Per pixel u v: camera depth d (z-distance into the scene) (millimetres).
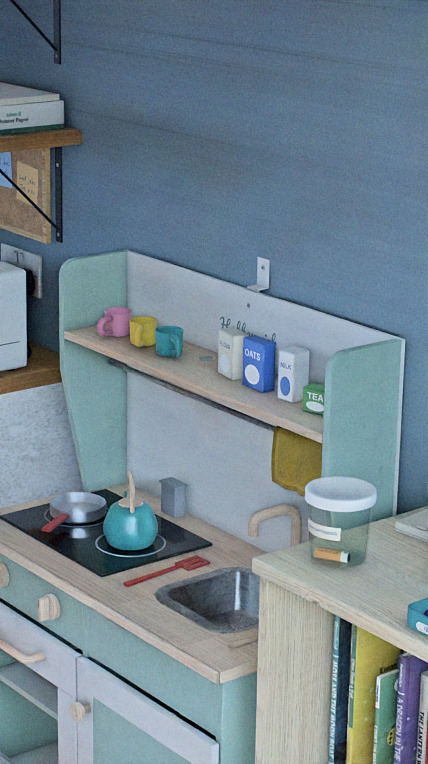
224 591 2834
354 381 2534
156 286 3050
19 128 3157
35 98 3173
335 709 2463
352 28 2590
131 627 2655
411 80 2511
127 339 3008
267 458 2882
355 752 2443
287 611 2394
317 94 2677
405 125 2537
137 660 2694
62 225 3317
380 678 2384
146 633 2625
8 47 3363
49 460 3355
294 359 2658
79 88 3193
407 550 2392
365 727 2443
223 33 2834
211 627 2632
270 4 2729
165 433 3106
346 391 2529
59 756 2906
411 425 2636
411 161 2540
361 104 2603
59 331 3070
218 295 2912
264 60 2763
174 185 3011
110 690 2739
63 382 3098
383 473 2621
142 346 2968
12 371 3276
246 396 2709
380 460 2610
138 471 3196
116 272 3099
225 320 2908
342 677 2455
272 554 2370
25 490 3336
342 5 2599
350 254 2680
